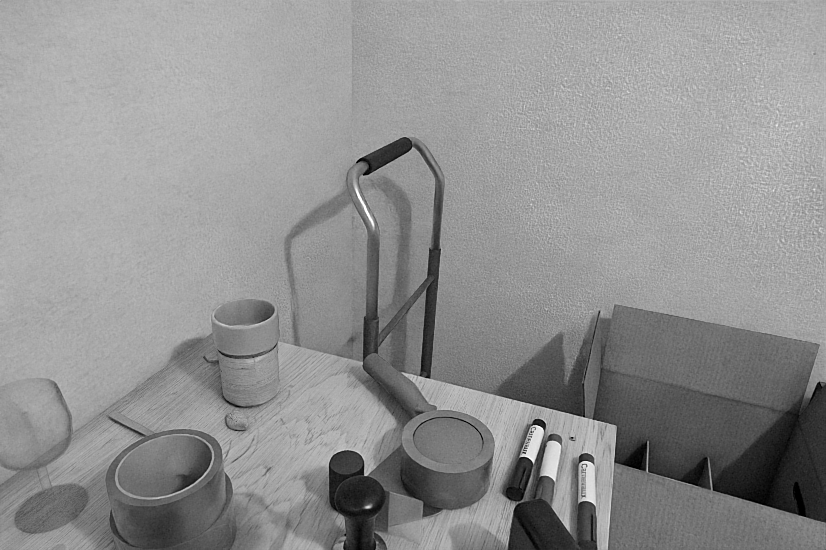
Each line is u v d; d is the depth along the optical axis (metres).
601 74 1.048
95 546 0.553
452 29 1.106
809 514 0.949
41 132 0.598
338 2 1.106
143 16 0.690
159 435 0.551
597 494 0.635
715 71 0.987
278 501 0.608
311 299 1.224
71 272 0.660
